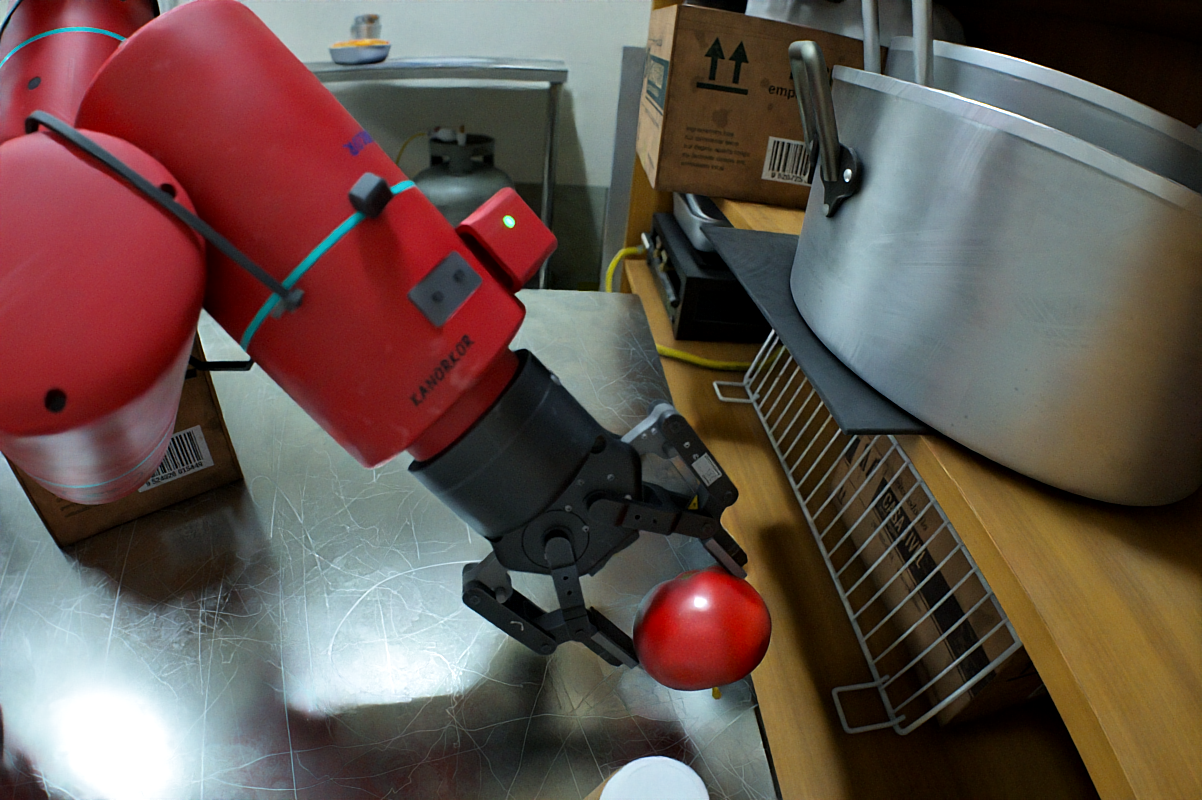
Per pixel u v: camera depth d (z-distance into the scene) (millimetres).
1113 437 254
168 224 147
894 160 300
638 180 1406
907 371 326
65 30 194
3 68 183
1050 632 212
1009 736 520
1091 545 258
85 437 135
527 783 305
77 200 127
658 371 687
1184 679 182
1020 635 231
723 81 632
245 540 425
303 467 502
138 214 140
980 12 720
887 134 301
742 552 302
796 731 542
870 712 559
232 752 287
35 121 121
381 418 205
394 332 196
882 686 572
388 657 364
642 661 288
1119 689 184
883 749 521
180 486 440
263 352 198
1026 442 283
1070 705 191
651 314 1278
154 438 202
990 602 493
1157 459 251
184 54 154
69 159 126
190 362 248
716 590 283
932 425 323
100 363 127
